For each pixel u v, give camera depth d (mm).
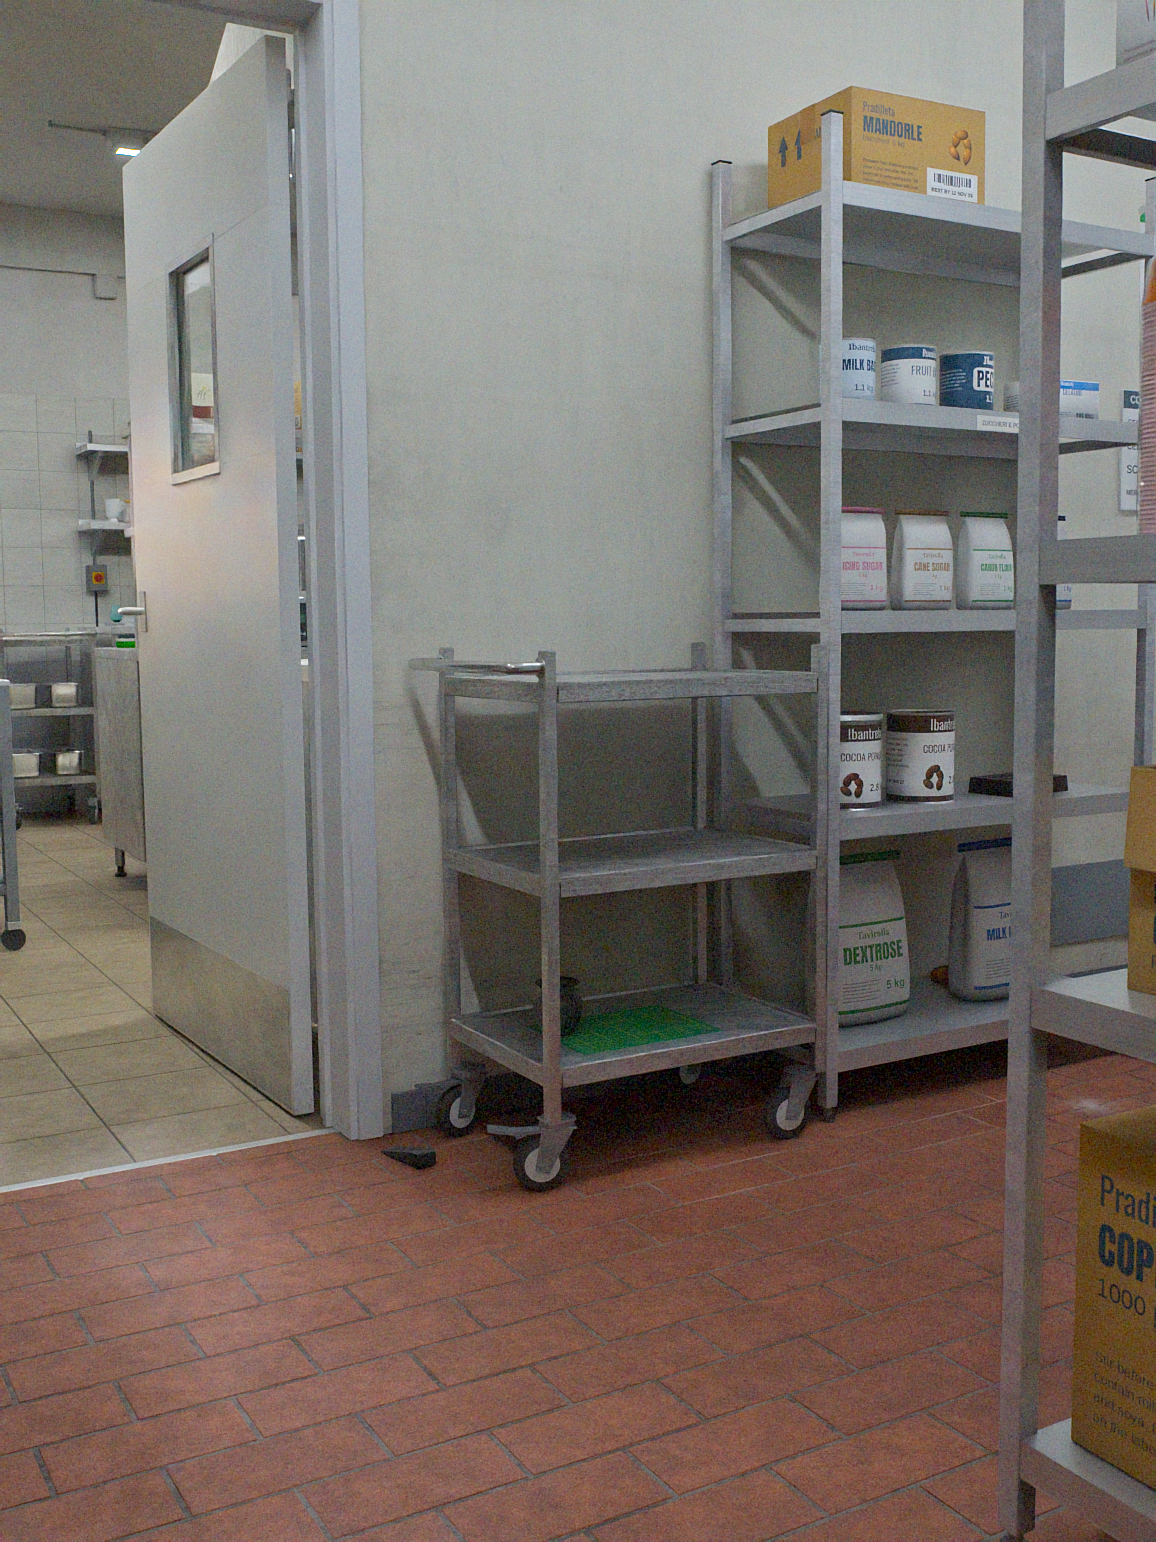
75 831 7337
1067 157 3650
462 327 2901
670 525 3168
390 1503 1707
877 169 2931
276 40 2854
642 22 3042
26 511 7962
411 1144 2892
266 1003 3136
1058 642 3759
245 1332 2127
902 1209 2547
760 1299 2219
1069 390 3254
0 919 5148
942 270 3457
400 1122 2955
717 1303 2204
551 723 2539
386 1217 2537
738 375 3224
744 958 3352
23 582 7983
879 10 3335
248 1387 1972
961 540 3181
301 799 2999
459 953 2933
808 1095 2897
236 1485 1745
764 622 3078
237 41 3394
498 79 2897
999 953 3353
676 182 3111
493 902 3031
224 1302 2222
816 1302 2203
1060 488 3722
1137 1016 1406
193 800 3473
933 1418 1880
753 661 3301
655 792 3202
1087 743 3839
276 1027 3094
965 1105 3086
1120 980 1535
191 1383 1983
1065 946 3857
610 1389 1959
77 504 8088
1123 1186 1482
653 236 3094
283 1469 1778
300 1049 3038
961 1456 1790
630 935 3199
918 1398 1926
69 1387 1973
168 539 3518
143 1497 1721
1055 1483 1525
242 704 3155
